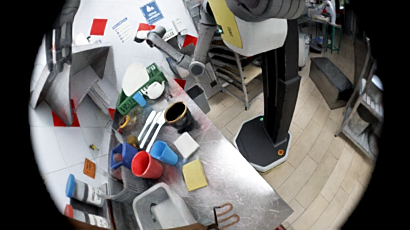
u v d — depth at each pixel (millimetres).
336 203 391
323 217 391
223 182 339
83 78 597
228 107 1742
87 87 627
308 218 482
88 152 395
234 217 249
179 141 491
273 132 845
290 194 741
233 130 1469
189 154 435
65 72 235
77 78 515
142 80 956
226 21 313
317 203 529
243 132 1116
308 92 1339
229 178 342
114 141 671
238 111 1630
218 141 448
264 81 687
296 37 327
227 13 277
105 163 482
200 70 702
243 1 171
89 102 596
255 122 1134
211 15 479
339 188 465
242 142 1053
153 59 1291
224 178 347
